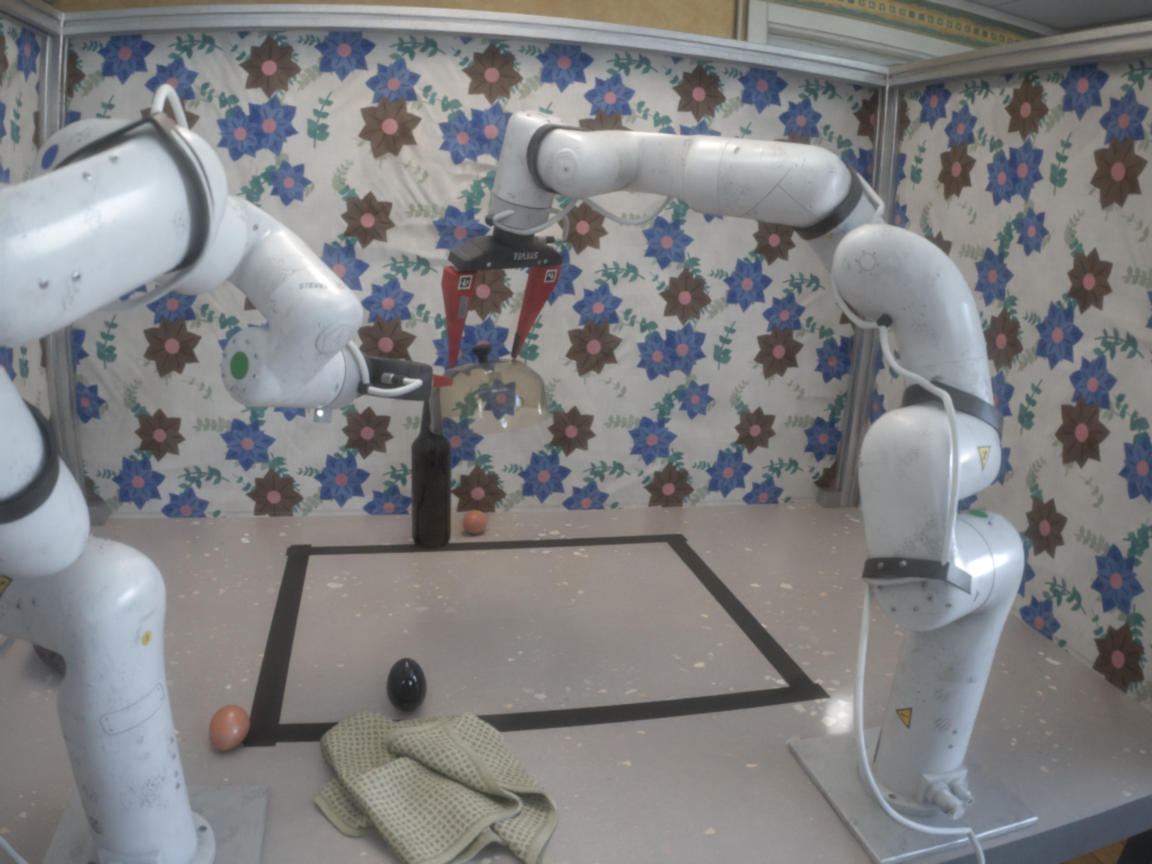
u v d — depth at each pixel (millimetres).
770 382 1642
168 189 428
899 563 679
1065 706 970
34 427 467
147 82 1237
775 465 1698
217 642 1049
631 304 1535
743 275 1566
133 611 553
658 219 1500
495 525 1527
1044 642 1144
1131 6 1849
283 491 1491
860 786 815
